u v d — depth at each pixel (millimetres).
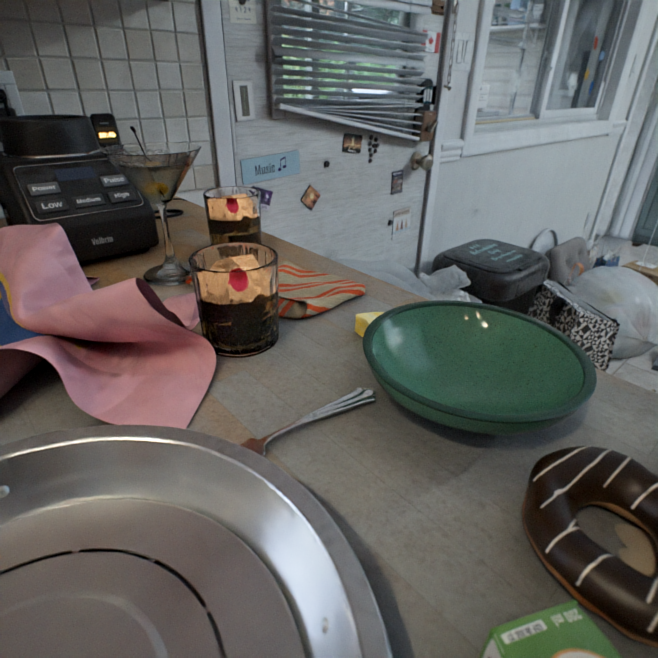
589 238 3099
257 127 1137
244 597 221
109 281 596
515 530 272
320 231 1415
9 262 416
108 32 850
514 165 2062
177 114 989
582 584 217
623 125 2715
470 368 410
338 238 1480
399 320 417
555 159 2316
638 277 2135
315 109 1181
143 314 365
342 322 503
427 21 1381
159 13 894
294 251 709
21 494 262
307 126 1235
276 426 351
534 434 347
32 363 395
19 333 462
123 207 644
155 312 365
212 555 241
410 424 355
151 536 250
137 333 383
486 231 2120
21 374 381
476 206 1976
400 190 1591
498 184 2031
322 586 205
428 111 1481
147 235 674
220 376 409
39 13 776
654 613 199
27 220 578
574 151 2431
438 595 237
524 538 268
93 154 664
